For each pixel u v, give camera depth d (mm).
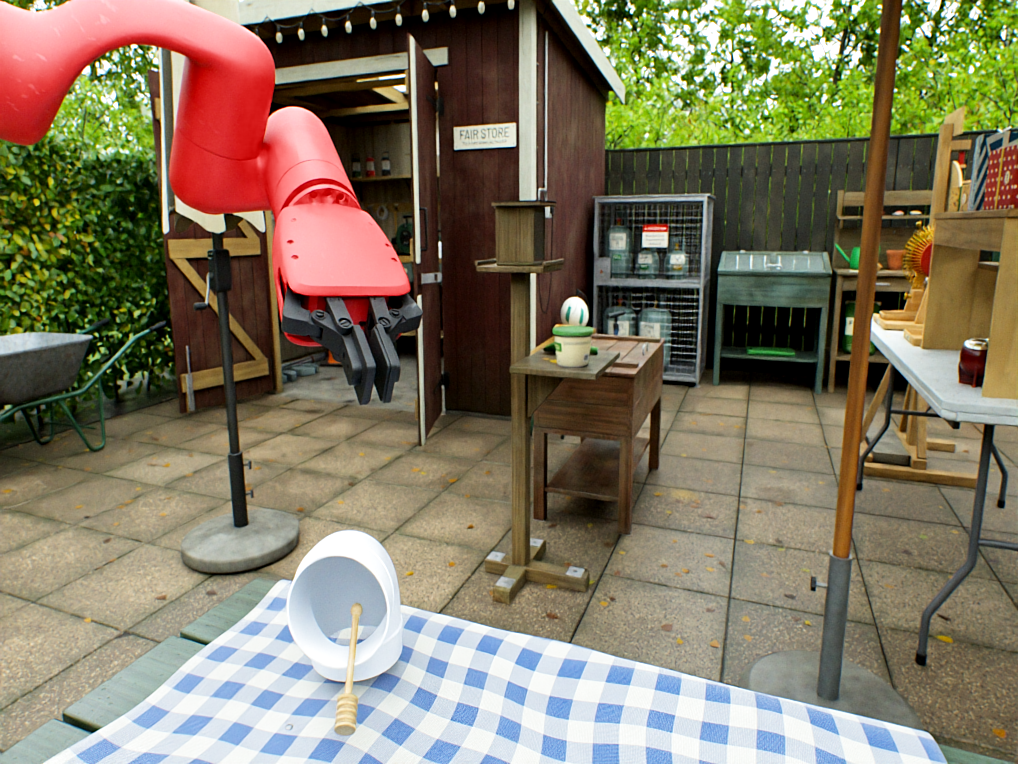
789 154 5716
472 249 4558
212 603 2433
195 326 4794
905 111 15106
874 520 3054
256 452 4069
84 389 4029
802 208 5747
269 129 618
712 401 5136
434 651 742
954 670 2027
